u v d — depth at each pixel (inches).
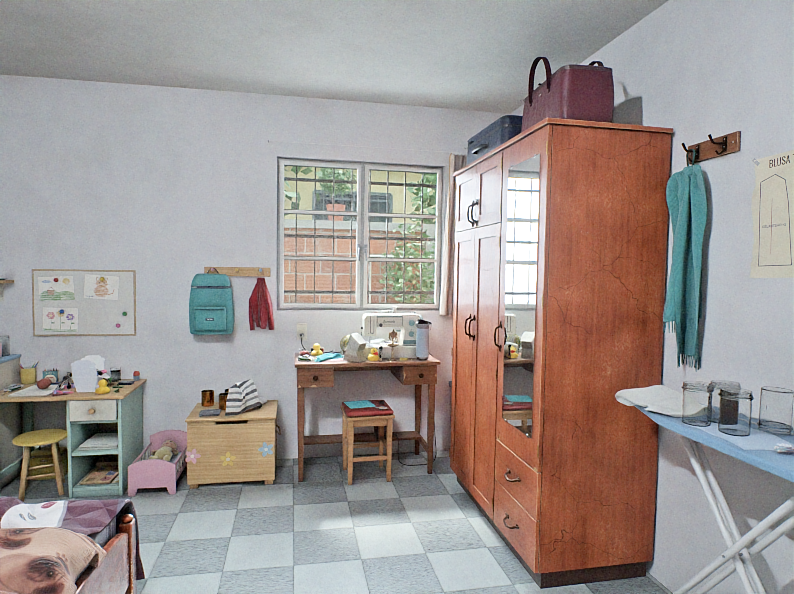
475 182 111.12
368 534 101.08
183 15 92.96
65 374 129.01
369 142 140.65
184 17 93.71
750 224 69.73
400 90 130.48
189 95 131.12
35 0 87.99
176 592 81.76
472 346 112.47
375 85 127.21
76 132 126.52
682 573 81.45
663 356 86.18
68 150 126.39
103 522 65.59
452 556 93.68
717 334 75.14
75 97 126.04
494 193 101.30
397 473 131.94
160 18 94.16
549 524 83.07
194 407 129.41
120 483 115.85
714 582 65.90
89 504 68.69
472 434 112.14
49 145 125.51
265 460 123.04
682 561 81.49
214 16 93.22
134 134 129.11
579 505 83.94
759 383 68.23
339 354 131.53
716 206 75.42
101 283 128.99
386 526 104.38
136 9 90.91
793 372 63.53
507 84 125.02
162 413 134.03
